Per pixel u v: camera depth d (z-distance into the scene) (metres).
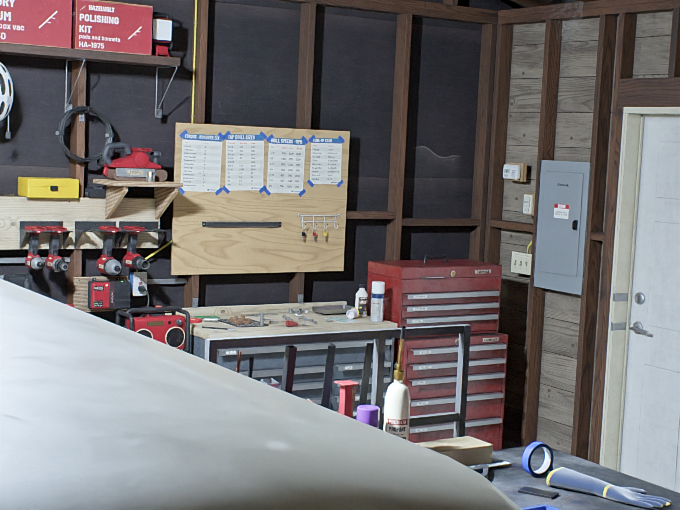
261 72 6.109
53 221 5.488
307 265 6.261
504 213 6.890
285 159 6.122
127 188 5.432
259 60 6.096
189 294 5.953
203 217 5.907
